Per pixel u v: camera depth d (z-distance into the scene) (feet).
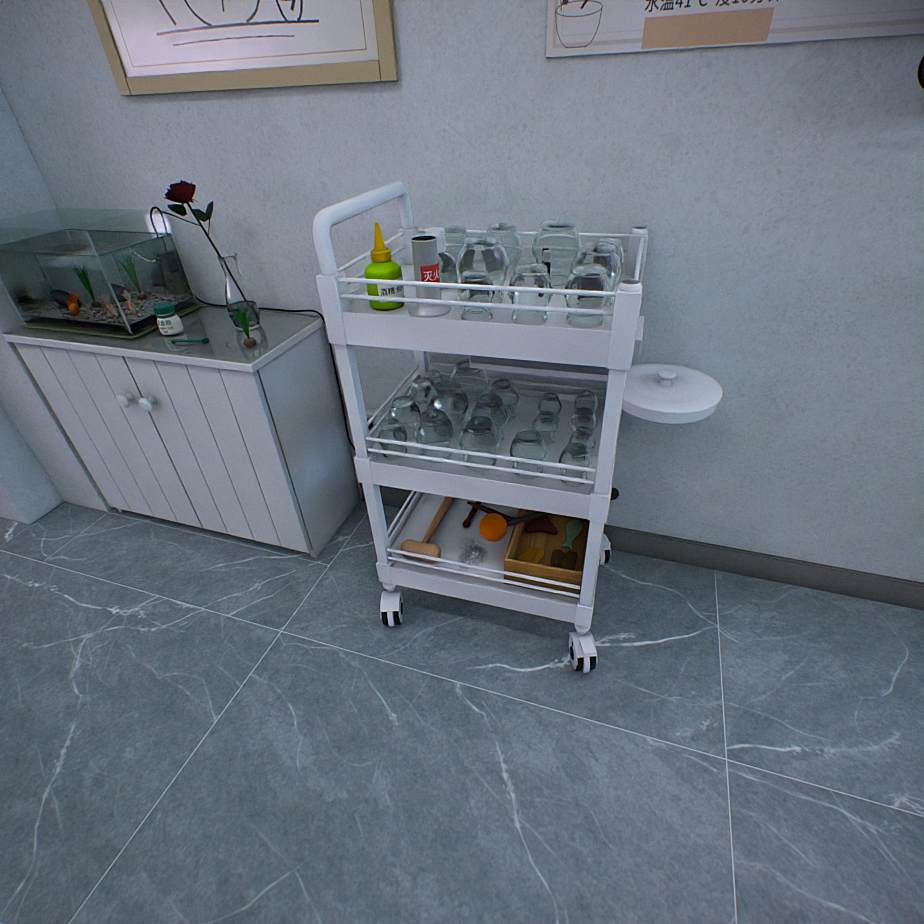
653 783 3.099
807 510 3.865
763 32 2.494
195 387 3.840
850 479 3.627
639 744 3.284
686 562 4.469
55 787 3.215
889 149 2.601
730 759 3.191
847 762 3.151
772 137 2.717
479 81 2.984
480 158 3.211
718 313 3.285
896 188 2.677
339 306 2.662
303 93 3.321
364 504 5.304
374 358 4.322
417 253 2.557
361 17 2.972
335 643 3.977
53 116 3.983
